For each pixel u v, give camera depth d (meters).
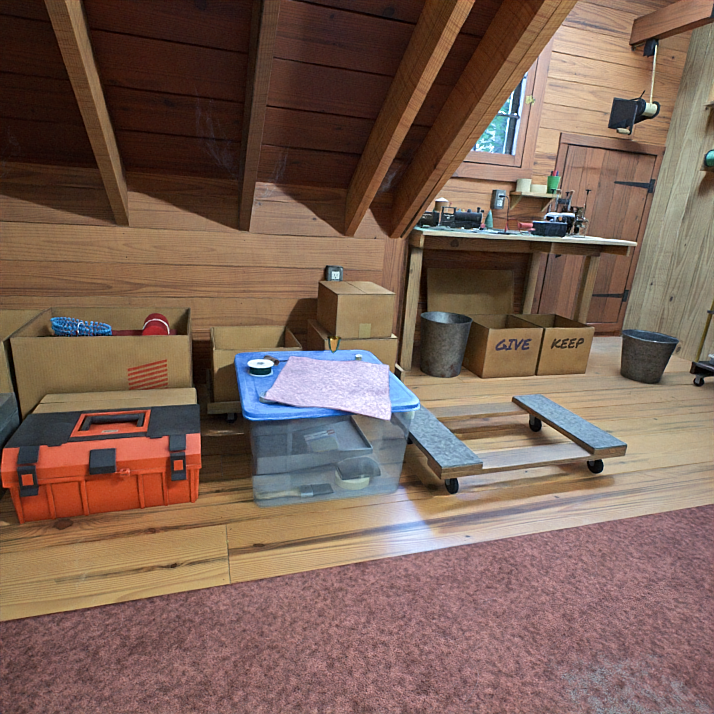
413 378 2.453
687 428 2.079
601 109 3.041
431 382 2.414
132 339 1.557
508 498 1.472
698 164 3.041
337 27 1.379
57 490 1.211
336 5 1.317
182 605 1.002
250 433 1.673
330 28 1.379
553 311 3.390
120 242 1.911
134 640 0.916
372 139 1.779
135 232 1.916
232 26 1.340
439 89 1.637
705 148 2.996
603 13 2.853
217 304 2.097
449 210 2.946
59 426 1.291
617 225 3.327
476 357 2.556
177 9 1.277
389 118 1.614
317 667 0.889
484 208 3.011
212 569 1.111
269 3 1.125
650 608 1.081
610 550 1.262
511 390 2.381
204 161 1.841
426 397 2.216
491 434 1.891
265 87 1.350
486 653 0.941
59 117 1.567
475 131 1.618
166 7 1.269
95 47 1.352
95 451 1.217
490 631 0.992
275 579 1.087
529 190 2.949
